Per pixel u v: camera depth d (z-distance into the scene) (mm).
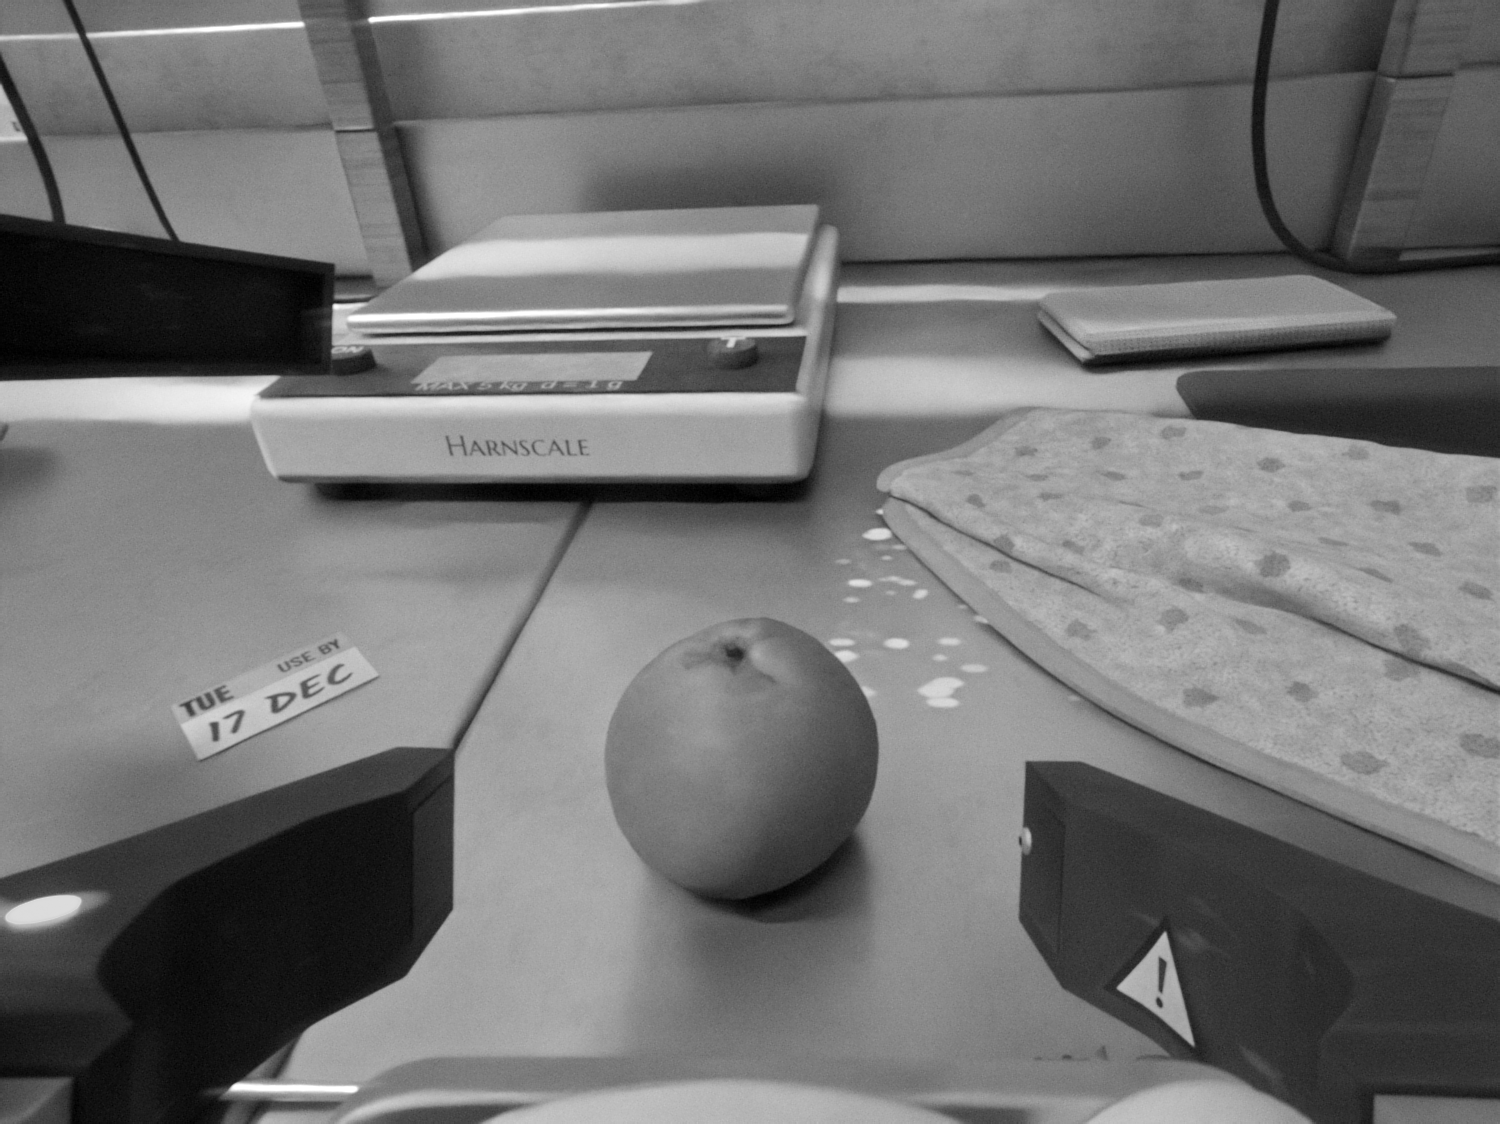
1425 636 228
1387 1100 63
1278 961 94
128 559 330
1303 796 205
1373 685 231
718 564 306
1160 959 110
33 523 359
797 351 345
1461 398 375
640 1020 172
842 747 180
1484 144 539
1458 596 244
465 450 334
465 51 595
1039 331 482
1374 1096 64
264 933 102
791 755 173
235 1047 99
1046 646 255
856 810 185
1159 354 431
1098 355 428
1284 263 563
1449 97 505
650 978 179
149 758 240
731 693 175
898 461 363
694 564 307
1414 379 394
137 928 83
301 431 338
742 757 170
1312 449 317
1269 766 213
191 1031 93
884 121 567
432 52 597
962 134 566
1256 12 538
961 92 576
